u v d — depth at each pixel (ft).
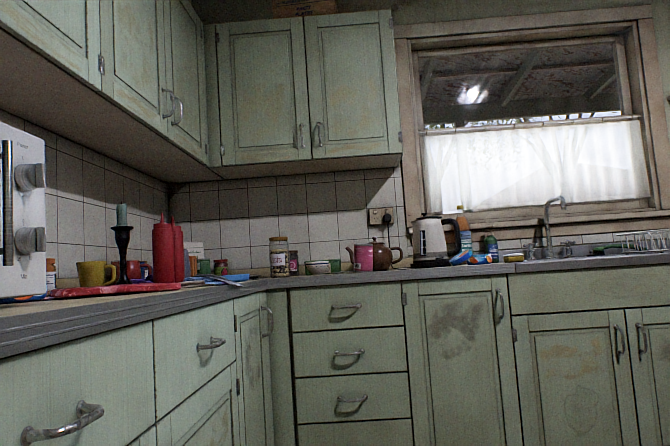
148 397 2.517
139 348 2.454
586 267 5.936
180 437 2.918
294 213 8.143
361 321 6.015
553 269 5.948
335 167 7.835
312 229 8.108
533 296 5.964
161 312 2.692
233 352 4.278
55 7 3.526
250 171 7.704
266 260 8.091
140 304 2.437
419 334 5.975
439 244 6.753
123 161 6.522
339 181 8.163
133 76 4.774
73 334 1.846
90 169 5.802
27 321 1.593
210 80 7.323
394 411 5.906
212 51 7.362
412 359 5.952
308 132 7.192
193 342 3.261
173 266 4.287
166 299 2.776
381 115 7.180
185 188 8.251
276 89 7.275
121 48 4.553
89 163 5.789
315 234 8.099
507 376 5.892
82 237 5.527
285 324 6.050
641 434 5.776
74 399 1.870
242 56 7.340
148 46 5.204
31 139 2.498
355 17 7.322
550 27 8.280
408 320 5.995
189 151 6.310
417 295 6.018
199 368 3.346
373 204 8.107
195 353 3.285
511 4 8.341
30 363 1.635
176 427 2.867
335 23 7.326
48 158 4.998
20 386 1.579
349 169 8.072
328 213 8.122
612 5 8.273
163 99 5.516
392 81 7.212
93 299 2.659
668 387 5.817
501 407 5.882
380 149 7.130
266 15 8.489
